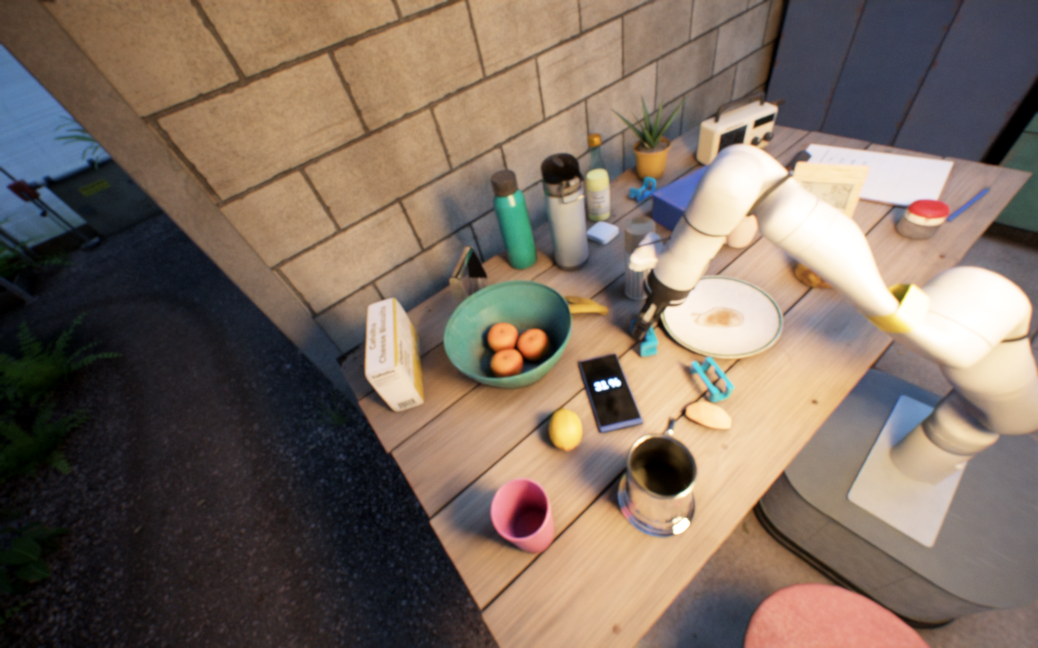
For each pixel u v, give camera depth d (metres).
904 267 0.765
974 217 0.813
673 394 0.684
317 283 1.201
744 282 0.794
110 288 2.931
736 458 0.595
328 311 1.269
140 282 2.900
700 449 0.614
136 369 2.235
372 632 1.178
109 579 1.446
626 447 0.639
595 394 0.702
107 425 1.980
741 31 1.822
